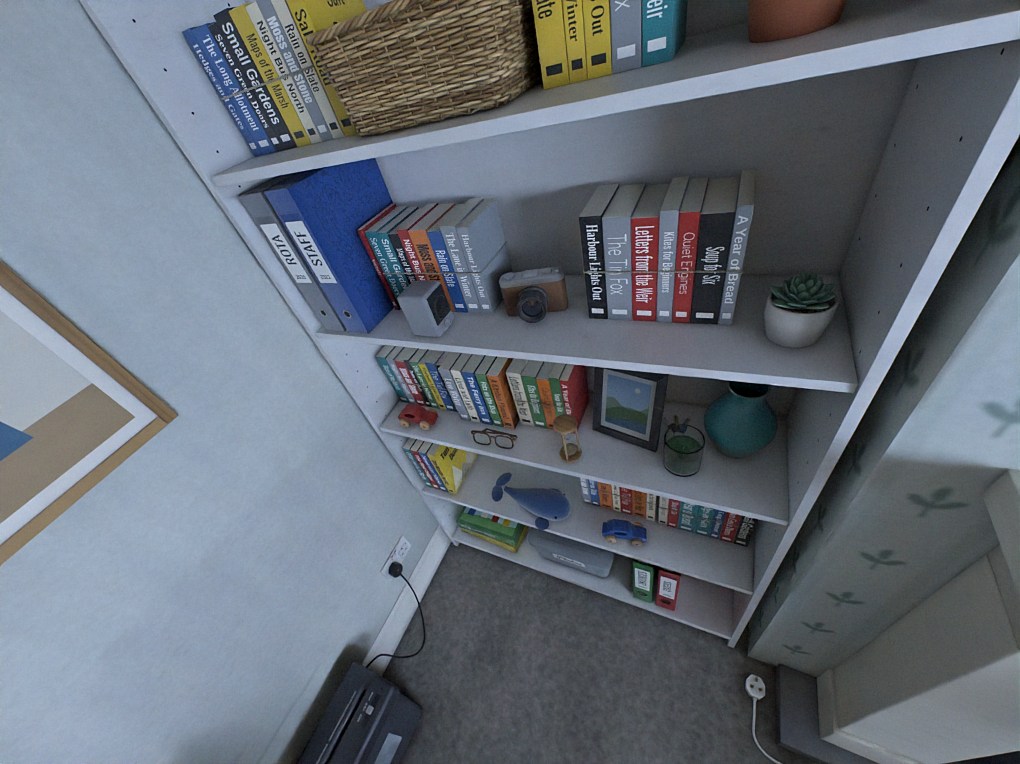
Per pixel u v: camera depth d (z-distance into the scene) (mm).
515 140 757
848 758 1059
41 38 603
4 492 619
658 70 448
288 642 1141
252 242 855
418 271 875
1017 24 292
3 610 645
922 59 482
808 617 971
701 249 601
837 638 984
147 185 735
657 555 1145
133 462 770
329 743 1136
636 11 451
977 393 464
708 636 1358
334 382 1164
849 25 379
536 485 1407
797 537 936
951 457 532
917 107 476
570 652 1423
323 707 1293
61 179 640
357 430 1267
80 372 677
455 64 498
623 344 698
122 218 710
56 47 617
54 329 641
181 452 840
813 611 943
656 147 672
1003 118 321
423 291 810
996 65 335
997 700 635
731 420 819
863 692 920
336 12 622
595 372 951
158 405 777
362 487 1319
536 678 1393
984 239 419
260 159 773
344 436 1223
